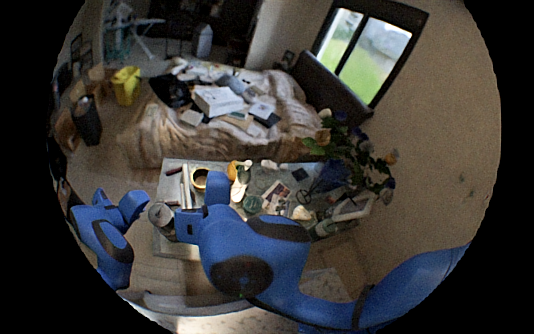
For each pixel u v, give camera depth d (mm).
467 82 561
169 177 666
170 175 683
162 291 582
